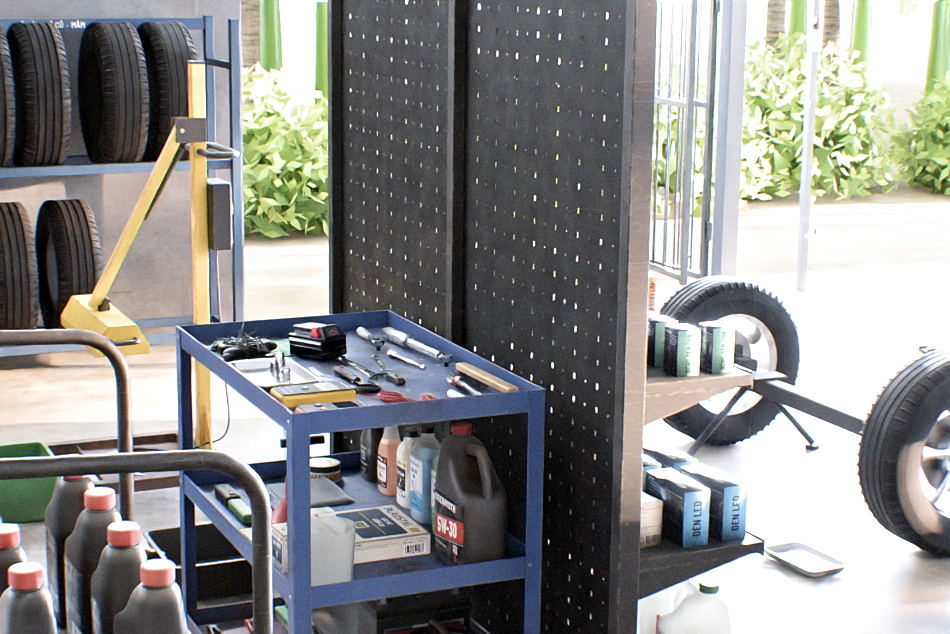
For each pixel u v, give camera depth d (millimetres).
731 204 9271
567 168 3652
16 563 2075
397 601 4040
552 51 3676
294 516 3482
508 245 3947
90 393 7146
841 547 5365
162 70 7241
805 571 5094
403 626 4020
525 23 3784
